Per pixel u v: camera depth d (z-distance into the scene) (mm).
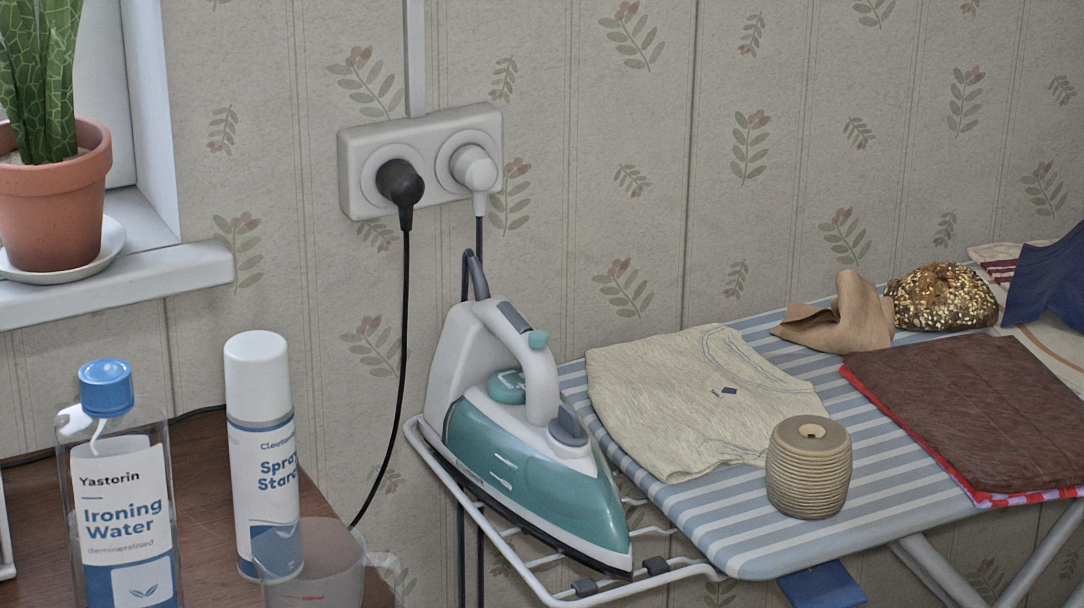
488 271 1849
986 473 1637
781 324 1846
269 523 1495
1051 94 2093
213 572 1535
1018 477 1641
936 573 1794
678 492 1641
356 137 1688
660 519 2096
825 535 1588
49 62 1552
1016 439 1689
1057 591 2478
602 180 1865
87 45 1696
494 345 1666
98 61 1707
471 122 1729
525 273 1870
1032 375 1786
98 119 1731
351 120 1710
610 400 1730
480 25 1729
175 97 1623
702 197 1931
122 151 1755
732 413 1722
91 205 1606
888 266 2091
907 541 1754
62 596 1505
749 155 1935
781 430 1601
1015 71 2054
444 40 1718
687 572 1549
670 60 1841
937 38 1983
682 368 1810
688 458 1676
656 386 1763
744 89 1897
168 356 1727
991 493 1630
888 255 2084
